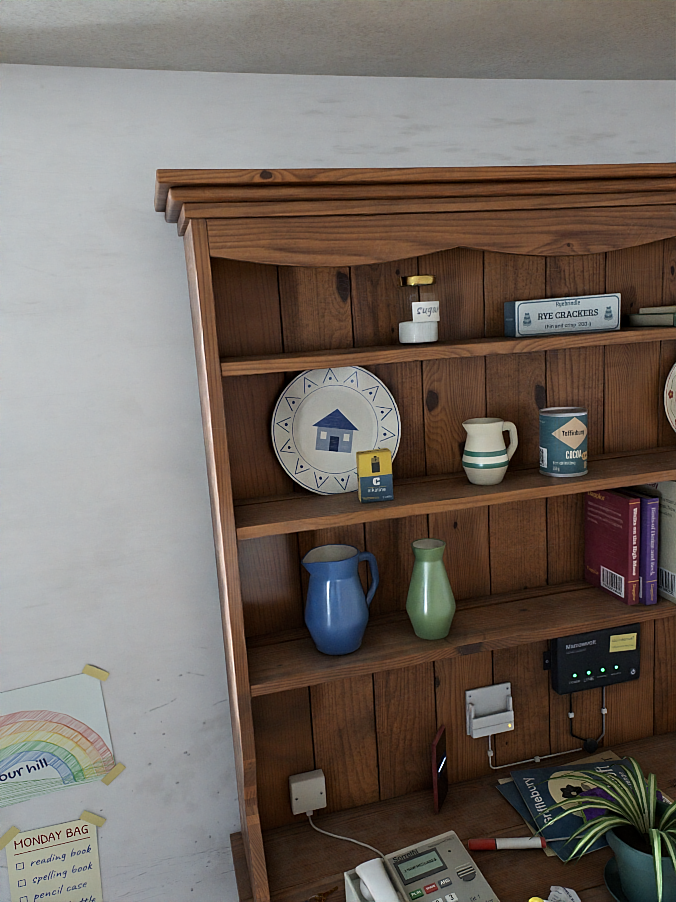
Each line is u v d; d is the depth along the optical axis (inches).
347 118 47.76
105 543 48.16
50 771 49.66
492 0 37.47
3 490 45.89
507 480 49.14
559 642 56.08
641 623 59.58
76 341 45.56
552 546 56.02
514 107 50.73
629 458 53.60
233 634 42.63
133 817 51.98
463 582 54.43
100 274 45.28
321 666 45.51
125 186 44.83
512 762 58.42
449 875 45.45
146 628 49.90
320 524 43.11
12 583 47.00
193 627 50.80
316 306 47.83
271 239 39.37
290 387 47.47
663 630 60.31
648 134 53.86
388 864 46.16
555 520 55.70
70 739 49.66
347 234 40.45
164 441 48.07
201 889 54.39
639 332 46.82
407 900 43.91
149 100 44.40
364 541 51.97
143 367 46.91
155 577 49.46
